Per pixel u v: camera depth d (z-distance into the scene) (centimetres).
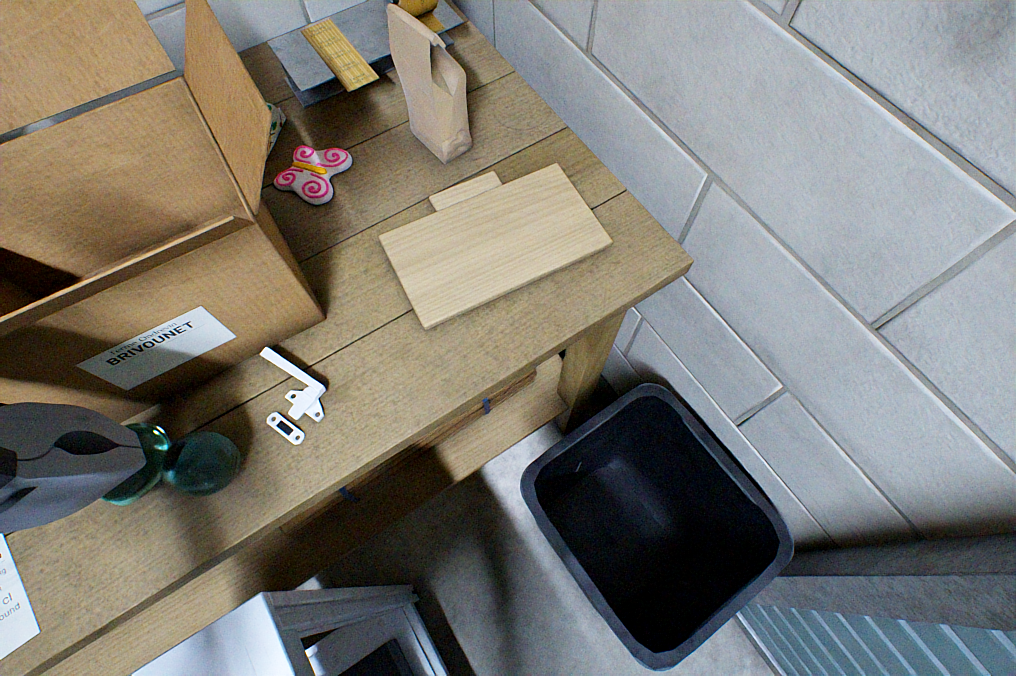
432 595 130.9
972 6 36.2
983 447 53.3
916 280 50.1
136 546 56.4
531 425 125.9
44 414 39.7
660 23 60.5
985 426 51.9
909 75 41.6
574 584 131.9
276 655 51.3
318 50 77.9
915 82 41.5
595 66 75.0
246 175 48.5
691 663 125.1
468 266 69.1
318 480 59.2
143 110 57.2
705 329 85.5
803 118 51.4
